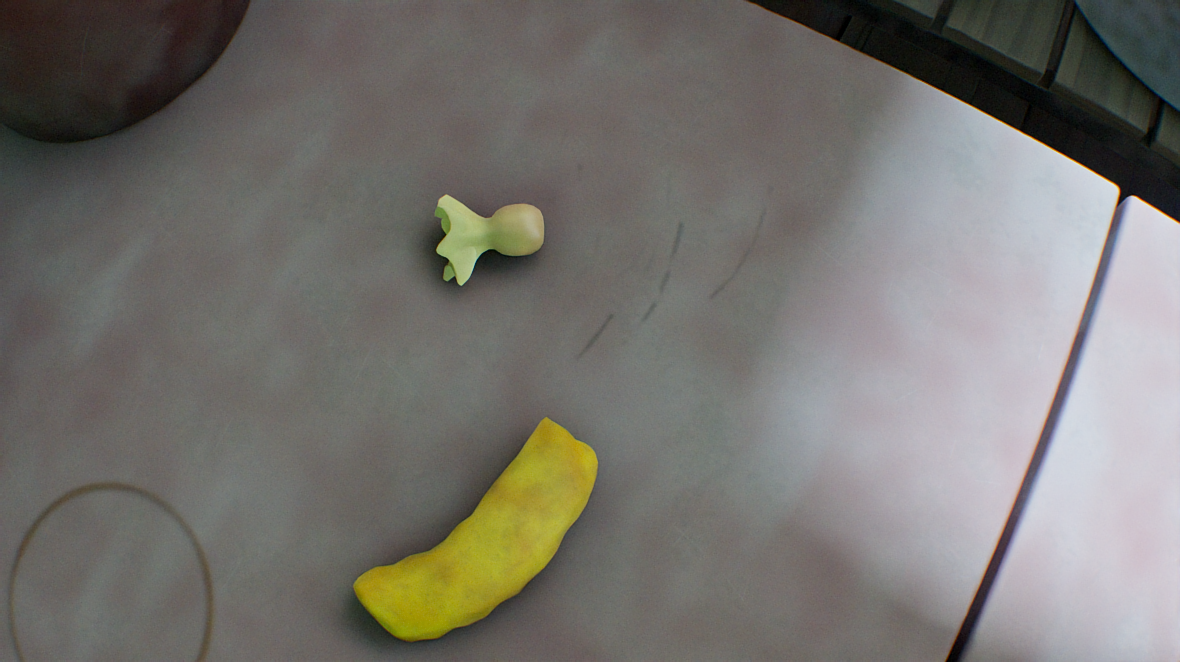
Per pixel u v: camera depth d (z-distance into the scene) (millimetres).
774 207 368
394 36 407
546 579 323
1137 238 356
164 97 394
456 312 359
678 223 368
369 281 366
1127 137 539
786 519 326
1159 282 349
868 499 327
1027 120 728
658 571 323
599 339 353
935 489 327
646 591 320
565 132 384
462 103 392
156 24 351
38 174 395
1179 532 314
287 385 353
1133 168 698
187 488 340
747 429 338
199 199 383
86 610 325
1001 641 306
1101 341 342
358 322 360
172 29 362
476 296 361
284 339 359
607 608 319
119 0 322
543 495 307
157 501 339
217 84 404
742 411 341
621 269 362
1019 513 326
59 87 345
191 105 401
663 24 401
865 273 357
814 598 316
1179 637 300
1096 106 534
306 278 368
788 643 311
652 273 361
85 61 338
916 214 364
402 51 403
